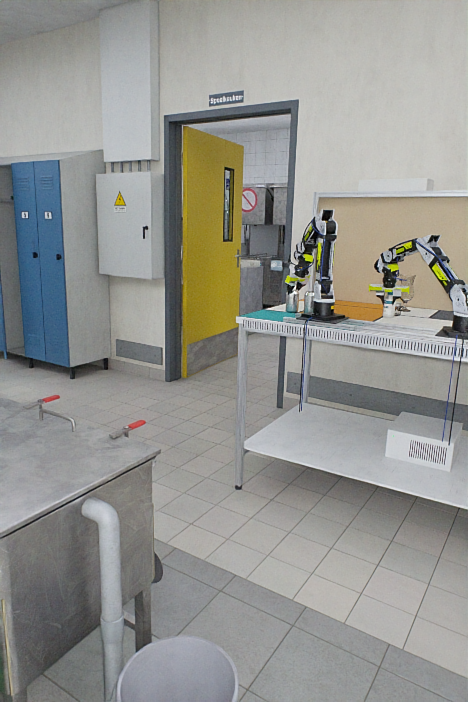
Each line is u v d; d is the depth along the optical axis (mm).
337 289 3076
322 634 1702
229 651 1623
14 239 4703
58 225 4074
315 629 1723
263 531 2273
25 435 1465
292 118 3373
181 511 2414
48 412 1546
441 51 2844
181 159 4094
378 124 3095
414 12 2880
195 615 1770
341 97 3184
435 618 1787
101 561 1196
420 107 2953
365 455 2539
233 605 1822
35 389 4120
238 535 2238
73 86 4377
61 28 4328
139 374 4585
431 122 2937
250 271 6298
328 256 2266
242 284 6185
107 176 4138
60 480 1214
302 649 1639
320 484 2708
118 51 3912
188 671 1353
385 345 2057
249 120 7825
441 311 2751
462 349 1873
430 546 2198
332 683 1519
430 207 2727
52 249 4166
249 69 3479
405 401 3302
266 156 8656
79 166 4116
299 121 3358
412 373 3265
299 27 3243
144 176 3932
